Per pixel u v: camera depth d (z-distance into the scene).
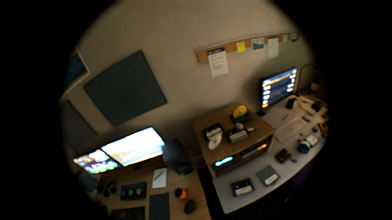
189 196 0.661
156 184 0.801
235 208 0.505
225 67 0.759
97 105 0.656
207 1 0.492
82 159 0.683
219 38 0.644
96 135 0.786
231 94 0.921
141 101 0.739
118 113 0.739
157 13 0.482
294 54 0.829
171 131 0.990
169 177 0.839
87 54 0.478
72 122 0.649
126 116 0.770
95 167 0.773
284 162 0.605
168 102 0.823
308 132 0.674
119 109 0.725
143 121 0.860
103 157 0.723
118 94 0.665
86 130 0.730
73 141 0.743
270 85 0.772
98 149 0.667
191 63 0.703
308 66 0.969
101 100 0.648
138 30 0.510
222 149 0.601
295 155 0.599
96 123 0.750
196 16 0.539
